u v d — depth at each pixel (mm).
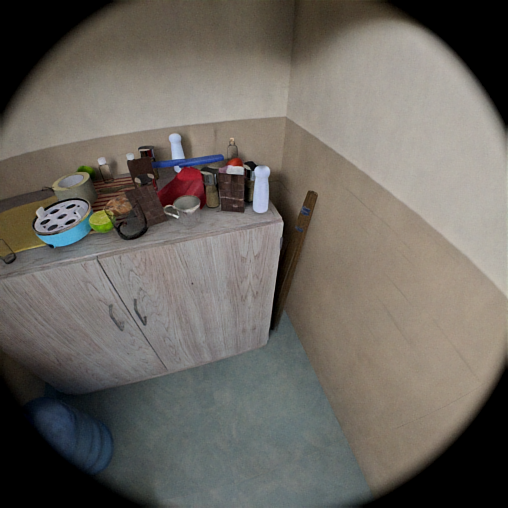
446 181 407
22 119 660
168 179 859
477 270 381
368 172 597
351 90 580
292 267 1040
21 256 579
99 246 610
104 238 632
